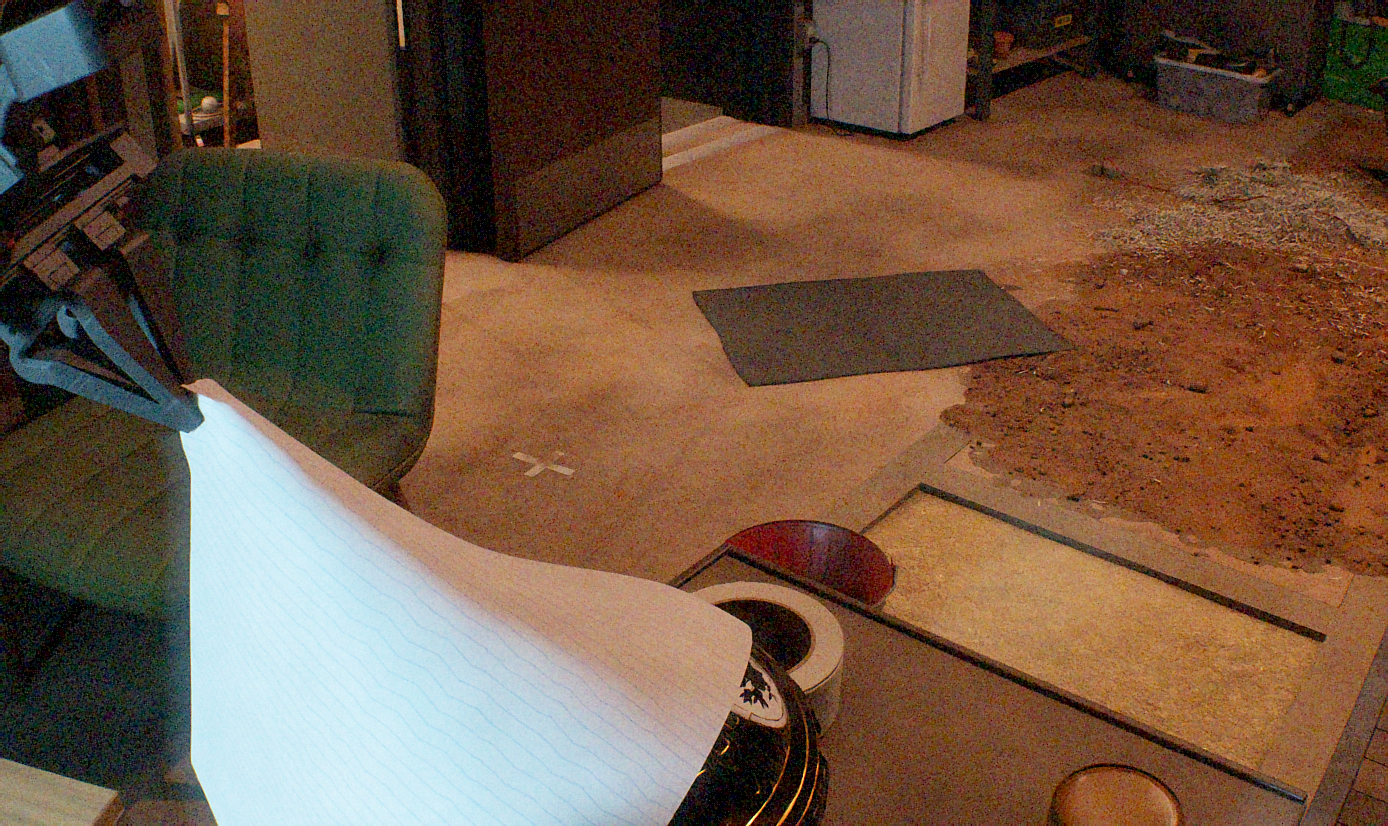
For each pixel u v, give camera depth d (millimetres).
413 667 451
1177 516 2479
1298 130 5375
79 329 468
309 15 3893
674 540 2447
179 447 1936
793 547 2064
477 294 3583
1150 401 2908
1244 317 3416
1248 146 5075
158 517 1725
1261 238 3980
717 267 3742
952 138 5048
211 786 599
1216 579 2282
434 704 449
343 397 2035
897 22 4766
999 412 2897
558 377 3093
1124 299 3500
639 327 3356
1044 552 2416
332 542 457
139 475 1847
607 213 4204
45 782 762
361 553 458
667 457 2736
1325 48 5800
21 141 412
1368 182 4791
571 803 448
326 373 2056
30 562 1693
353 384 2034
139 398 459
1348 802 1736
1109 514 2497
